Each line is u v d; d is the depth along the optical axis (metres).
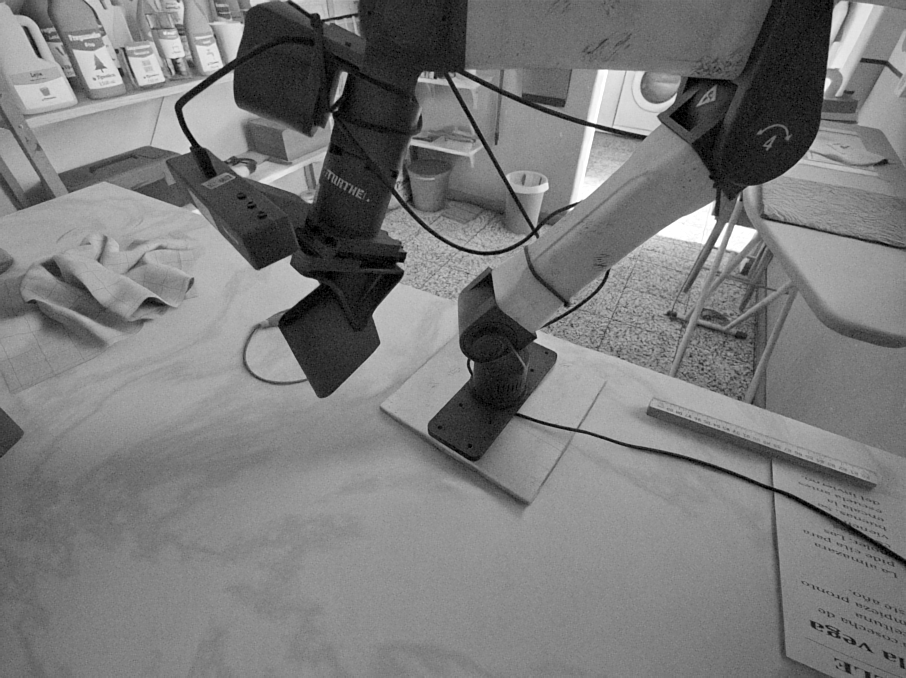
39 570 0.383
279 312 0.653
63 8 1.175
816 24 0.247
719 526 0.422
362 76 0.292
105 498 0.434
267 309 0.665
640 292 2.218
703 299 1.484
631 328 2.006
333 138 0.312
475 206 2.906
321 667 0.335
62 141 1.532
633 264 2.416
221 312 0.658
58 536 0.406
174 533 0.410
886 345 0.625
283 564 0.391
